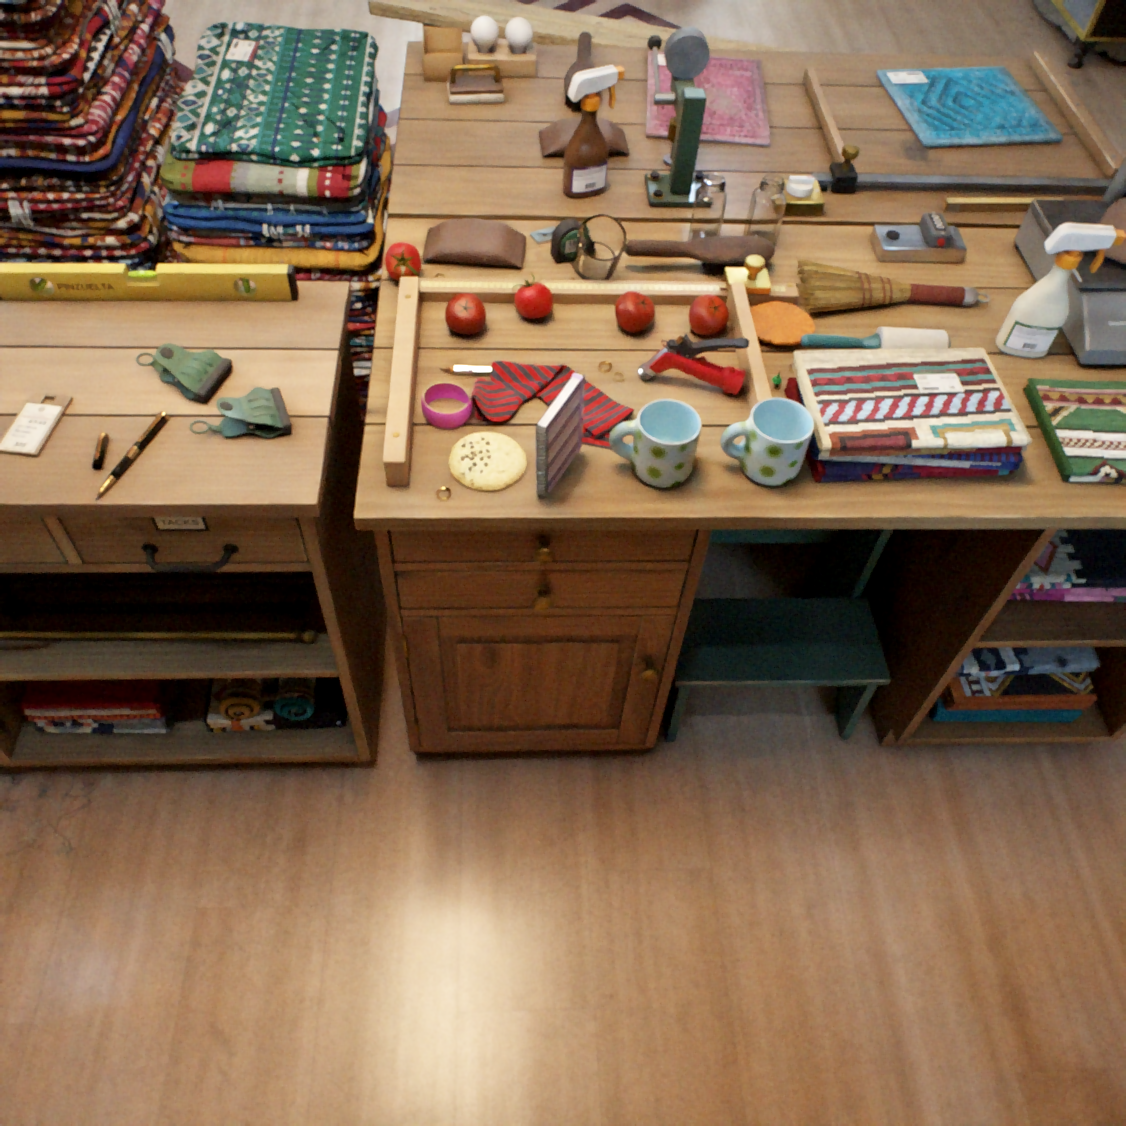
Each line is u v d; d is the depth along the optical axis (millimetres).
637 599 1534
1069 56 4021
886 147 1995
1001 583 1557
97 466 1298
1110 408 1483
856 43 4006
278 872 1843
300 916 1796
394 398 1388
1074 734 1986
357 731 1809
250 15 3916
